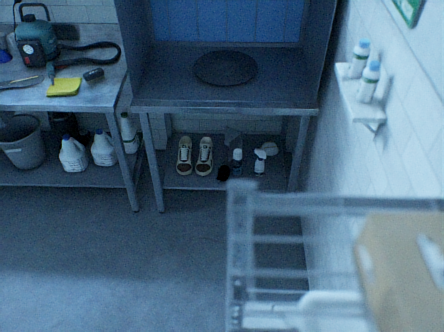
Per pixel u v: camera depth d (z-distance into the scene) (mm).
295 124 2735
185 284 2194
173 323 2042
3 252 2351
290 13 2084
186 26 2160
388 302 391
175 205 2587
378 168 1187
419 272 387
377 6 1223
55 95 1916
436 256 400
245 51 2196
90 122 2794
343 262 1532
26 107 1890
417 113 944
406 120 1003
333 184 1707
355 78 1252
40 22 2063
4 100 1903
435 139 858
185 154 2520
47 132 2807
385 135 1138
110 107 1871
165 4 2075
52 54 2134
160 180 2357
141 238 2410
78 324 2044
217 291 2163
